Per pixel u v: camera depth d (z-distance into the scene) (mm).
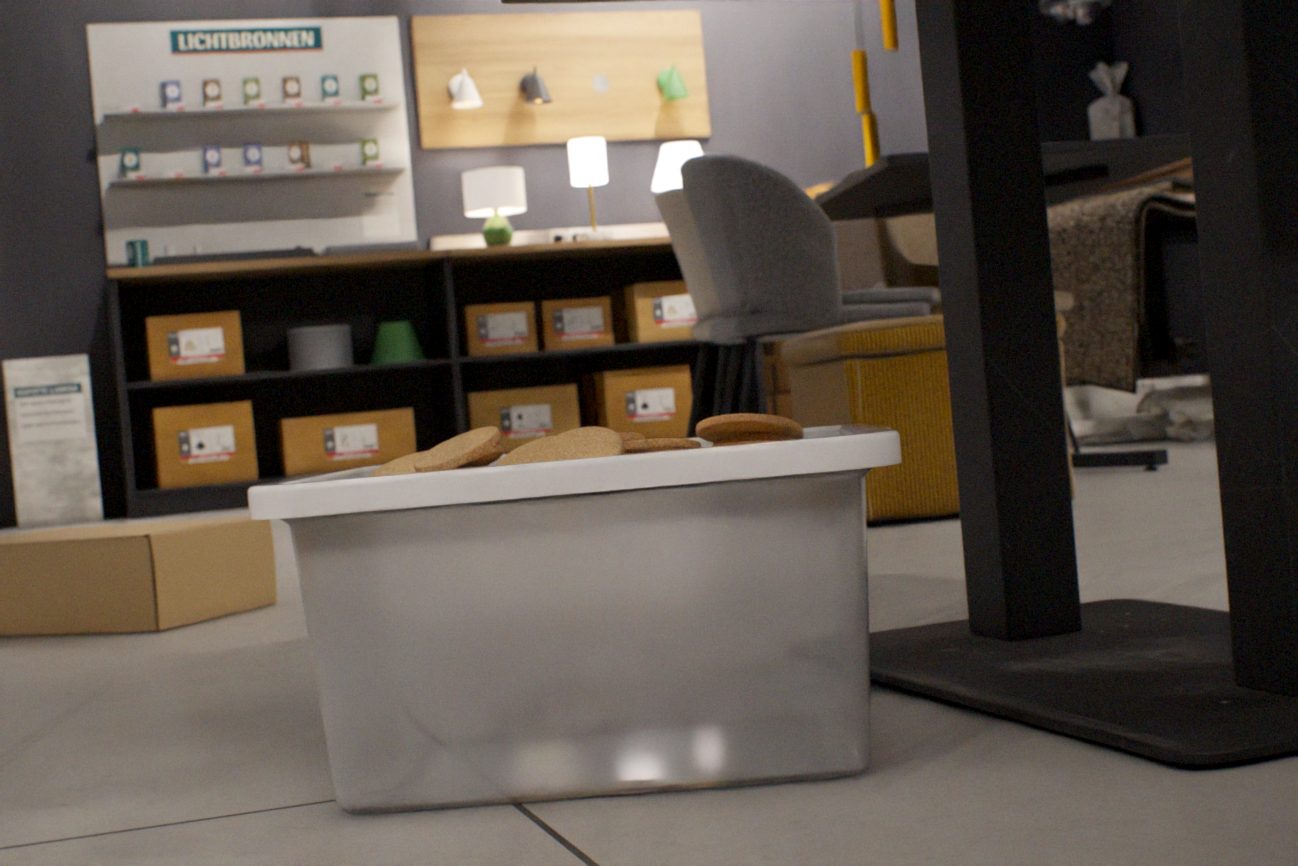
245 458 6754
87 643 2472
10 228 6878
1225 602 1883
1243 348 1289
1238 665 1328
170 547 2572
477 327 7074
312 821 1219
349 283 7245
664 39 7676
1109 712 1284
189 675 2040
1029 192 1673
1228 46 1273
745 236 3930
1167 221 6106
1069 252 6032
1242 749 1128
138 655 2278
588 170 7238
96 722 1745
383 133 7307
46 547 2610
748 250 3932
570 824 1145
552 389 7164
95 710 1826
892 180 4167
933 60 1699
